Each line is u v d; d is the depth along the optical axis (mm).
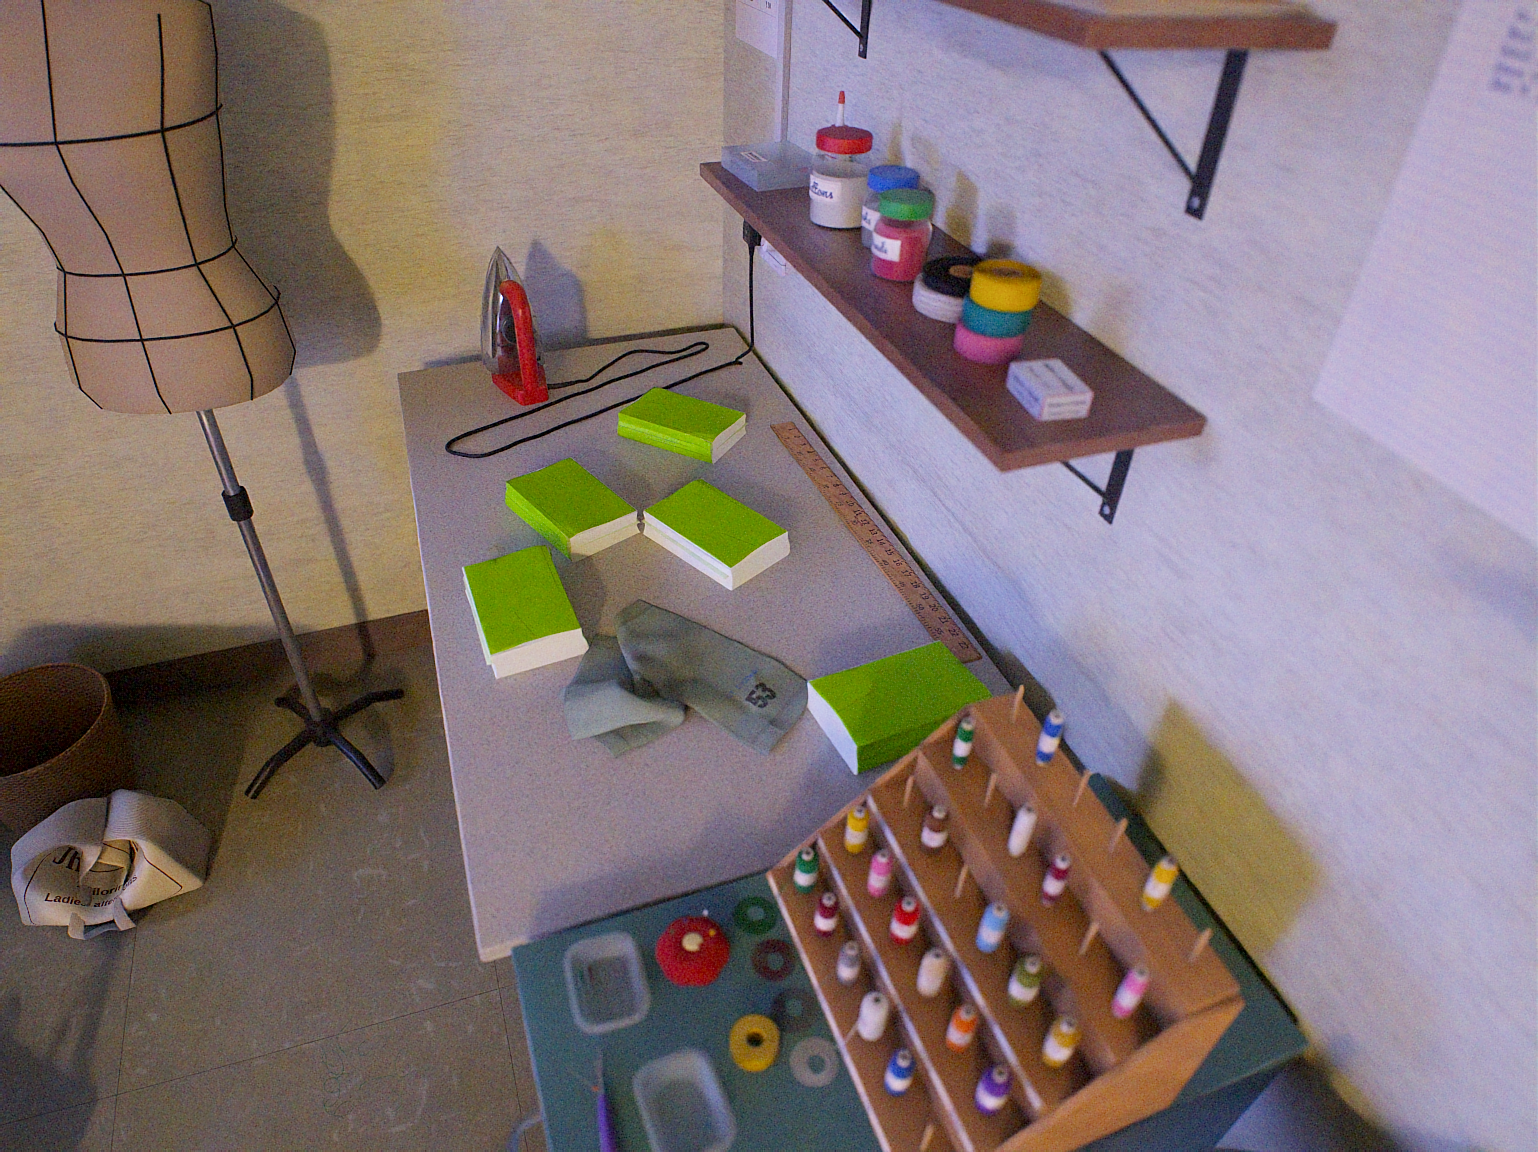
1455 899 648
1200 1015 631
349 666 2198
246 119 1509
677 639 1187
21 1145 1366
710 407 1583
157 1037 1511
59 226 1210
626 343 1851
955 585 1279
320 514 1978
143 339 1312
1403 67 568
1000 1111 686
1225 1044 786
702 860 953
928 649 1145
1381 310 619
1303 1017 811
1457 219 557
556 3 1567
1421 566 630
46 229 1223
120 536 1851
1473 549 592
